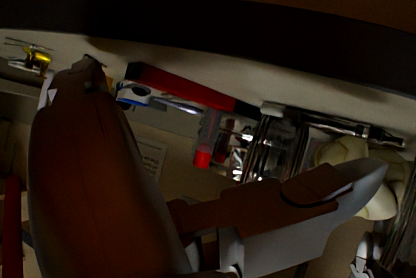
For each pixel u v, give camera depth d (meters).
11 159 0.858
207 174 0.651
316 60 0.111
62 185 0.063
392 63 0.101
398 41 0.101
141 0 0.138
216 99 0.251
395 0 0.113
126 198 0.065
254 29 0.119
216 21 0.125
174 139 0.678
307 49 0.112
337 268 0.556
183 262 0.062
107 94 0.098
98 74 0.134
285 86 0.156
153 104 0.574
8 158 0.879
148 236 0.061
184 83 0.227
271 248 0.082
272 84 0.161
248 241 0.076
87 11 0.149
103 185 0.065
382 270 0.334
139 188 0.069
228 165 0.394
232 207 0.085
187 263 0.064
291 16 0.114
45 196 0.061
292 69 0.119
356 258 0.309
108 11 0.144
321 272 0.566
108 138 0.075
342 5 0.121
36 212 0.059
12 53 0.360
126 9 0.141
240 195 0.090
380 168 0.099
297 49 0.114
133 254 0.057
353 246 0.548
